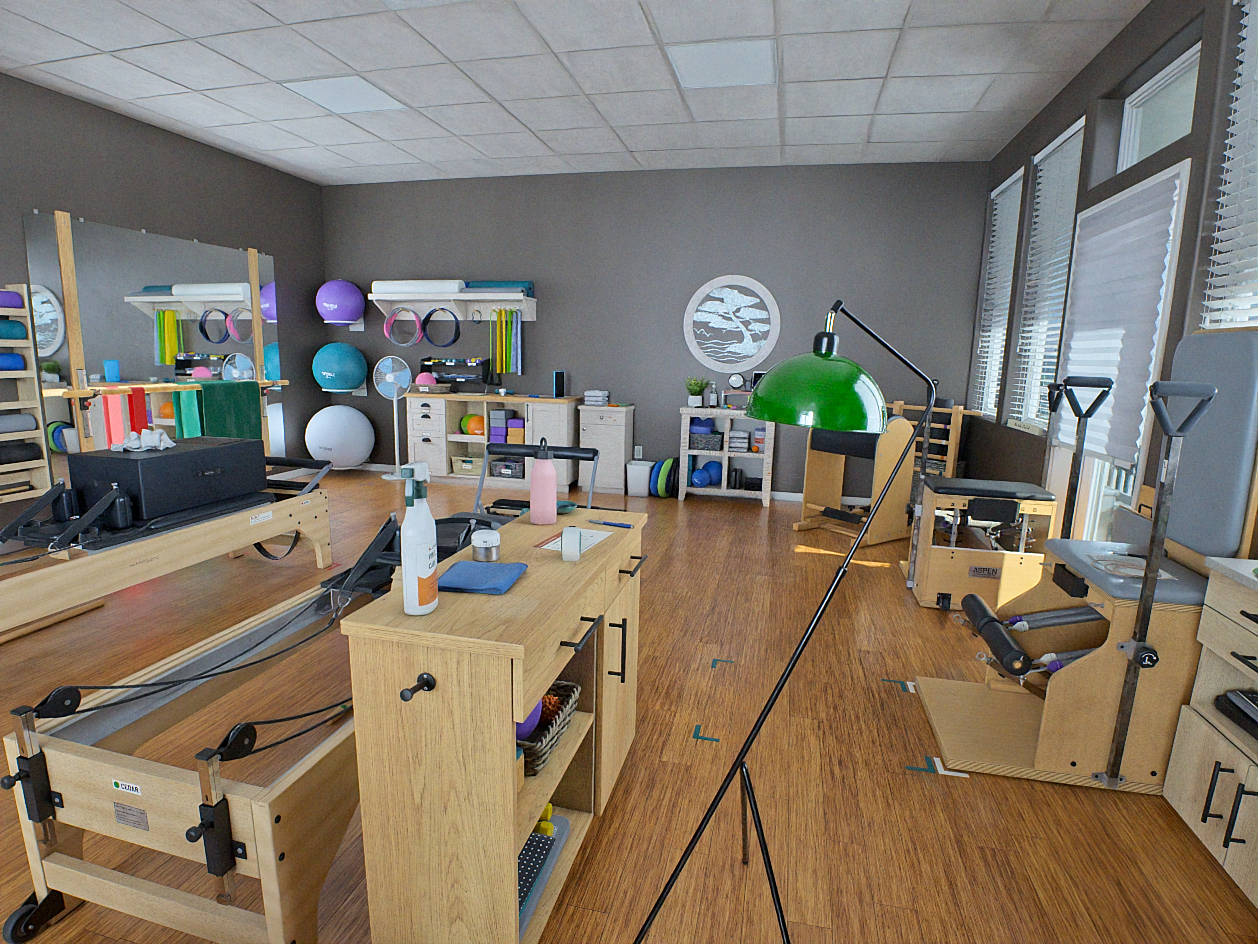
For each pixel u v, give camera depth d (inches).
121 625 116.69
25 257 157.87
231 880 47.27
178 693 65.39
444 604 47.65
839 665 109.76
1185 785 68.19
